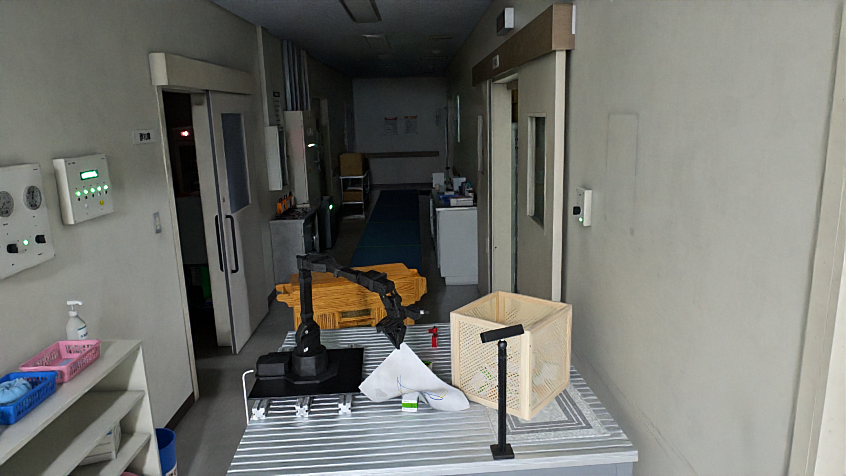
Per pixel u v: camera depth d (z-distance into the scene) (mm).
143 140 3155
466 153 7563
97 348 2212
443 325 2632
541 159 3037
